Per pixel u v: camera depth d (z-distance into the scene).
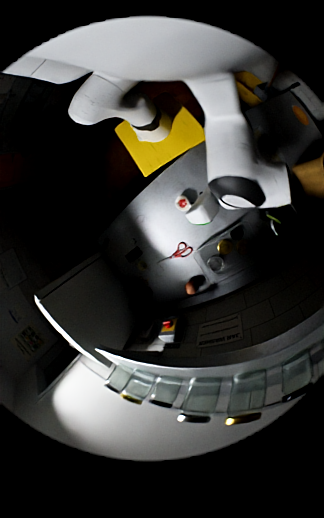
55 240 2.176
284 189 0.106
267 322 0.237
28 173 1.772
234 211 0.450
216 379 0.130
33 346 0.888
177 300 0.737
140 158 0.503
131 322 0.716
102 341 0.516
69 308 0.504
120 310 0.716
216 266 0.544
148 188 0.568
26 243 1.641
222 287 0.562
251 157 0.110
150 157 0.485
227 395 0.109
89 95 0.130
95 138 1.463
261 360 0.075
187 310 0.624
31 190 2.072
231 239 0.494
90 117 0.184
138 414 0.142
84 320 0.525
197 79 0.051
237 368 0.098
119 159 1.465
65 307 0.492
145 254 0.706
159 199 0.567
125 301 0.782
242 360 0.094
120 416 0.134
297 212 0.296
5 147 0.800
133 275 0.804
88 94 0.127
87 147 1.569
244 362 0.089
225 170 0.133
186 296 0.699
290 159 0.233
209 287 0.618
